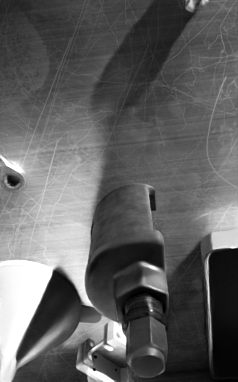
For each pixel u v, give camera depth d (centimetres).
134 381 40.4
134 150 30.6
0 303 33.0
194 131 30.0
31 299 33.5
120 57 27.4
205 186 32.2
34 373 42.4
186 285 37.1
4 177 30.5
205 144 30.5
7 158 30.7
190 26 26.5
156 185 32.1
